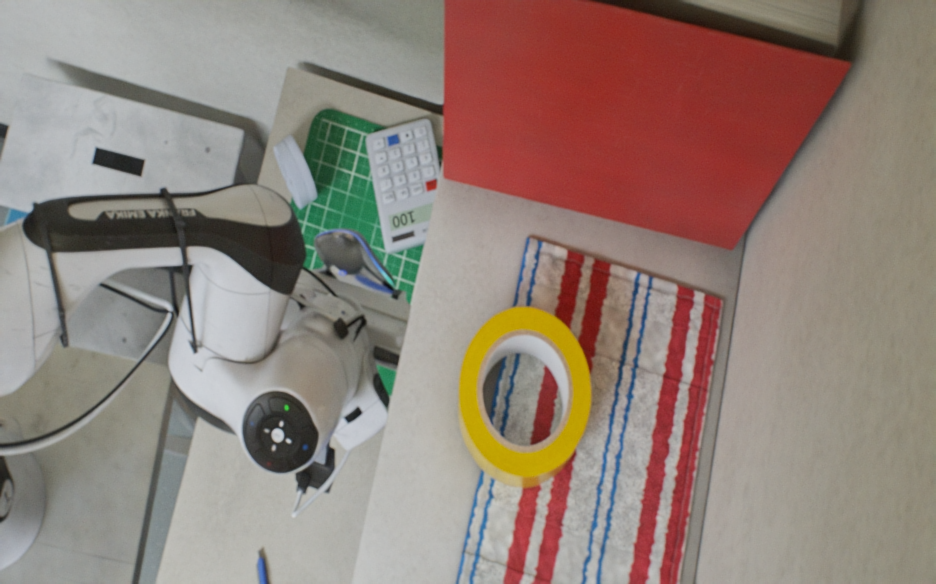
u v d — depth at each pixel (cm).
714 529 96.1
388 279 131.6
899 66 68.9
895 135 67.1
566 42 81.7
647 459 101.6
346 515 154.4
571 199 105.0
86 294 97.1
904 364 58.1
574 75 85.4
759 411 88.0
